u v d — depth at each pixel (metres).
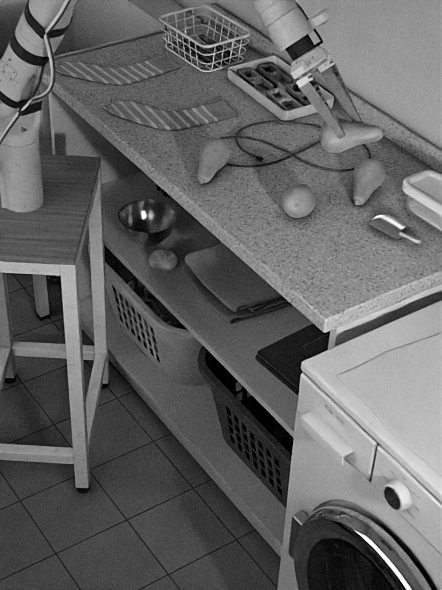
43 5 2.119
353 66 2.608
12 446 2.787
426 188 2.285
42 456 2.774
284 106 2.670
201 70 2.806
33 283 3.338
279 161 2.475
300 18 2.002
